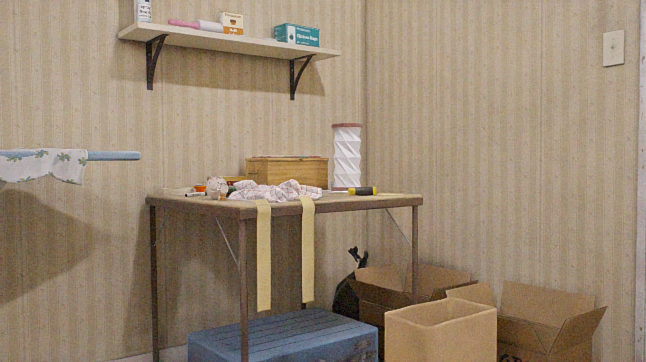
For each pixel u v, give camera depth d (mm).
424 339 1520
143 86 2217
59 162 1600
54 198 2033
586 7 1986
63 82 2039
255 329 2158
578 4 2009
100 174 2128
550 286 2131
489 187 2334
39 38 1987
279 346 1958
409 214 2702
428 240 2611
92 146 2107
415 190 2666
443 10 2497
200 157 2373
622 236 1914
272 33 2570
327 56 2557
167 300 2303
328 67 2771
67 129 2052
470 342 1622
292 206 1712
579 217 2032
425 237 2626
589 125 1991
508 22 2237
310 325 2201
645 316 1851
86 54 2084
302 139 2689
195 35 2111
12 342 1964
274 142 2594
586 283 2019
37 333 2012
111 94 2143
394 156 2770
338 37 2803
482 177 2361
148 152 2237
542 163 2140
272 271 2608
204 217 2392
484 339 1663
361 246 2937
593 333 1931
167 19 2268
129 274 2205
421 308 1755
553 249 2116
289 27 2476
